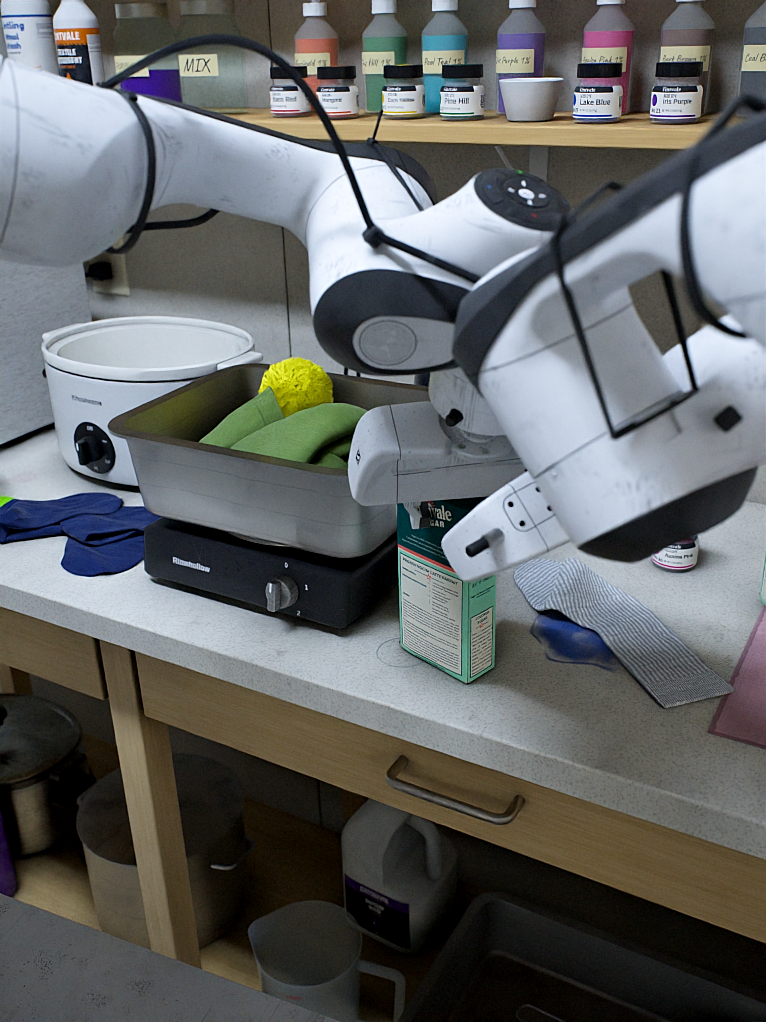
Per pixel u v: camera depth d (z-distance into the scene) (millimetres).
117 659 1137
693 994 1402
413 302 640
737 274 374
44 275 1483
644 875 881
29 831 1728
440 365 677
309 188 714
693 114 995
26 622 1197
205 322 1450
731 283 379
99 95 596
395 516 1012
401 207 682
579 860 912
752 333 380
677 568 1099
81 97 580
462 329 554
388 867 1514
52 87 569
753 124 381
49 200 563
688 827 789
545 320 521
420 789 927
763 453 553
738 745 837
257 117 1237
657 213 414
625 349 532
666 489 520
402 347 664
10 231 571
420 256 626
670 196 404
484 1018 1451
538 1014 1455
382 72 1219
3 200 556
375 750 987
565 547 1165
